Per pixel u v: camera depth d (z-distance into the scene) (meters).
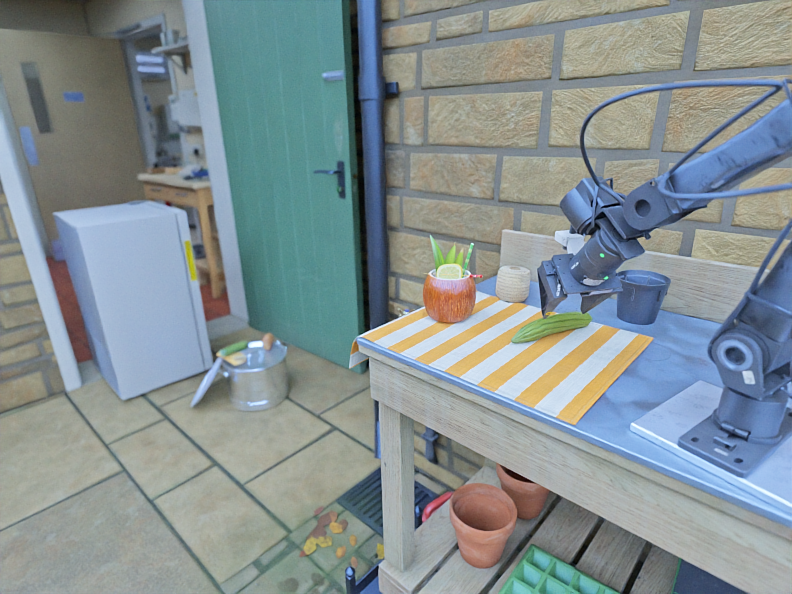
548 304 0.801
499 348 0.857
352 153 2.072
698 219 0.941
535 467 0.714
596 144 1.033
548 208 1.151
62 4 4.791
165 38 3.708
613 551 1.140
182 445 1.959
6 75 4.034
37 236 2.142
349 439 1.972
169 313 2.306
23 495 1.715
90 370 2.573
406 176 1.431
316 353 2.657
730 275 0.908
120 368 2.209
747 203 0.881
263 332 2.966
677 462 0.572
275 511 1.615
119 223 2.057
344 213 2.185
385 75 1.376
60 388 2.350
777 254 0.870
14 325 2.153
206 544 1.495
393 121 1.403
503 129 1.171
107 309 2.108
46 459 1.897
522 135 1.142
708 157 0.548
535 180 1.150
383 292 1.553
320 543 1.484
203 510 1.626
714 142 0.889
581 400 0.695
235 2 2.249
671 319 0.967
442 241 1.403
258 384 2.125
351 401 2.237
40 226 4.696
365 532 1.531
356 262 2.244
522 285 1.045
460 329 0.940
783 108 0.479
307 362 2.610
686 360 0.806
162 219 2.176
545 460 0.698
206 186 3.317
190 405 2.234
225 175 2.826
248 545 1.488
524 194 1.179
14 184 2.029
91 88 4.467
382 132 1.383
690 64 0.883
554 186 1.122
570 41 1.011
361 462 1.838
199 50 2.640
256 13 2.178
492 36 1.128
